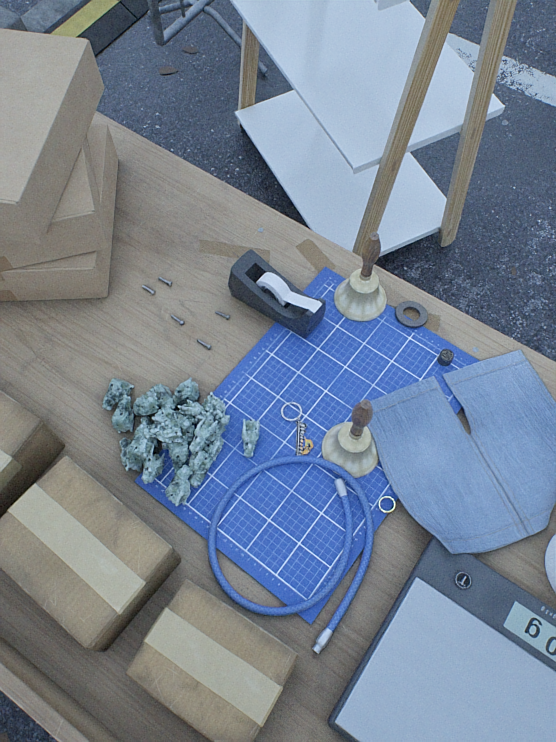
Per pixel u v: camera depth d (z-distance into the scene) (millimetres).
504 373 945
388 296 1010
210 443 874
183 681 717
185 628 740
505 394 931
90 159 996
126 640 791
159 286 1018
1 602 811
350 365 951
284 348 964
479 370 944
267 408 921
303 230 1067
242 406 922
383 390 933
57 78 862
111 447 900
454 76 1684
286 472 879
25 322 989
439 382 939
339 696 764
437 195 2052
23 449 805
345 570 822
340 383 938
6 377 948
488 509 857
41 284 966
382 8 1198
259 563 826
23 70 869
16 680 673
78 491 791
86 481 796
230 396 929
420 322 977
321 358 956
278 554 831
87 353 965
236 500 862
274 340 970
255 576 819
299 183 2075
